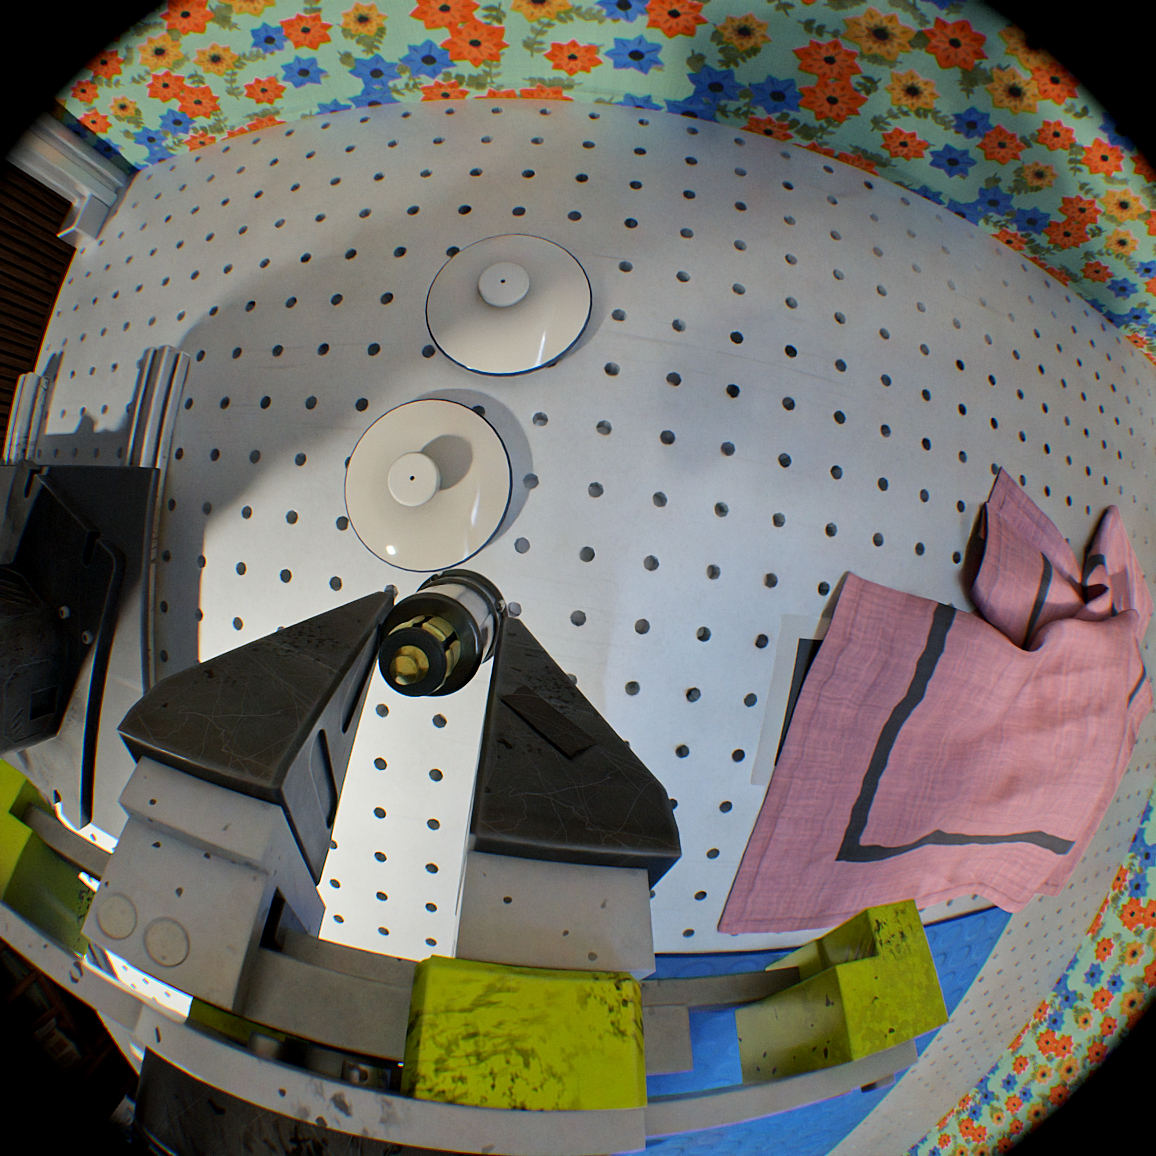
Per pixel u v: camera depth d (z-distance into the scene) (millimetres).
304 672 72
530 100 188
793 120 172
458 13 123
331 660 78
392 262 195
